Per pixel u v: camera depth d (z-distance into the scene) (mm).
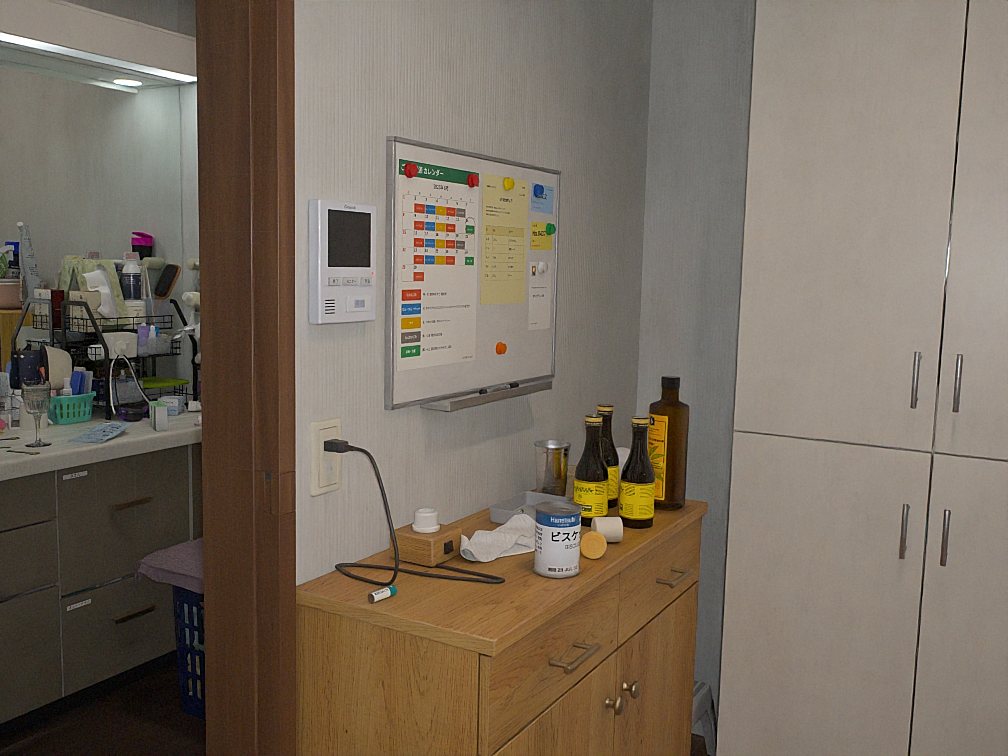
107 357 2971
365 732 1397
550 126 2067
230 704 1432
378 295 1589
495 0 1832
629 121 2436
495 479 1982
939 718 1869
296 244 1408
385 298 1603
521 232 1968
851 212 1868
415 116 1639
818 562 1963
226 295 1359
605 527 1696
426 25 1645
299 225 1411
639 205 2538
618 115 2373
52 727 2585
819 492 1949
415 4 1613
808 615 1983
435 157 1680
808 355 1935
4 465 2369
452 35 1716
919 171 1799
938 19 1759
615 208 2403
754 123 1949
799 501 1971
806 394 1944
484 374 1886
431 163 1671
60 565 2564
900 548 1840
